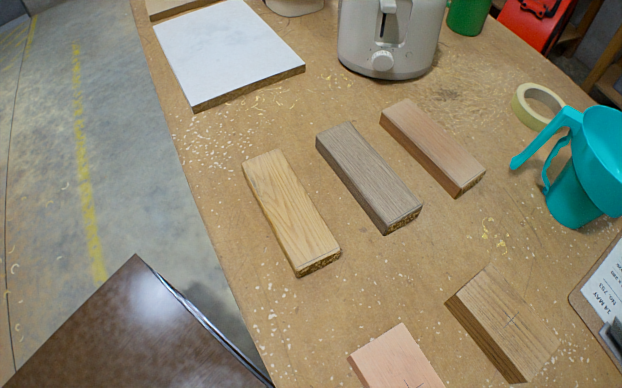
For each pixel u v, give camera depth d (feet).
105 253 4.334
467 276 1.242
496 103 1.735
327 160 1.502
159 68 1.922
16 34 7.890
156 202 4.742
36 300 3.955
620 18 5.254
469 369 1.064
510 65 1.927
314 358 1.108
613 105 5.880
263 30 1.991
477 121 1.659
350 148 1.448
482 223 1.357
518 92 1.676
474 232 1.337
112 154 5.232
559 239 1.306
